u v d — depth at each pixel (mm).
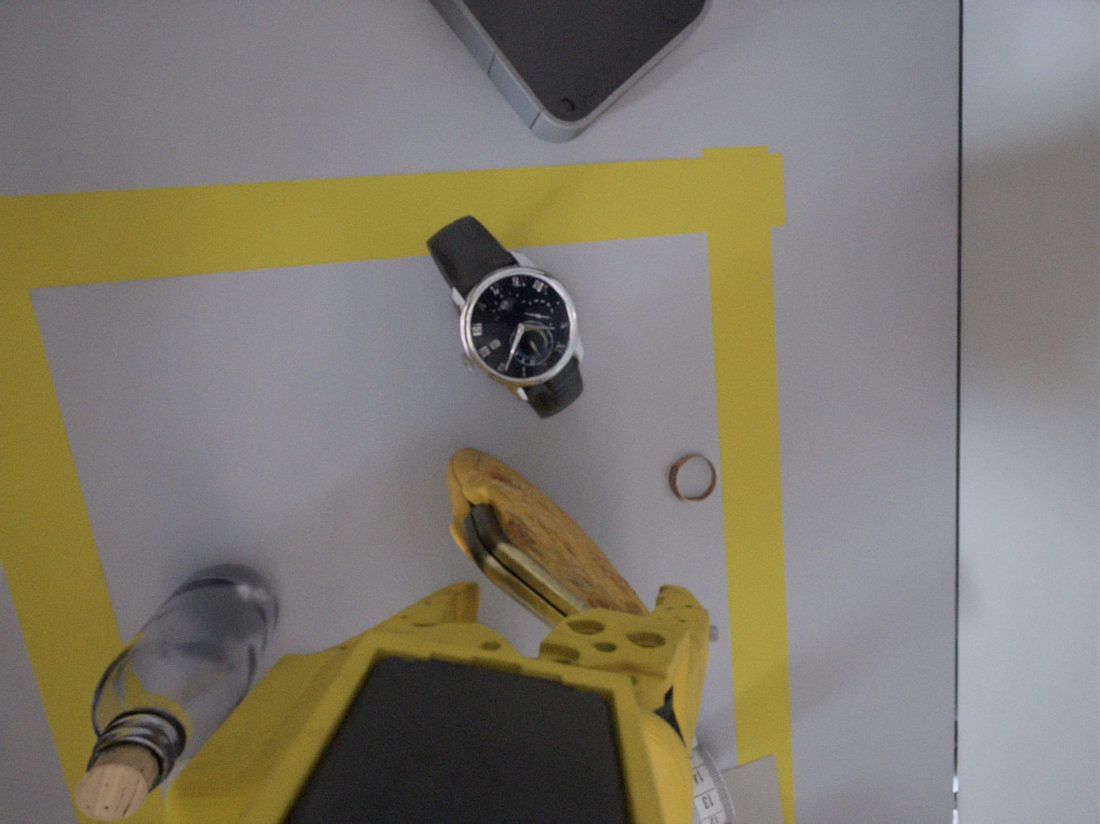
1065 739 283
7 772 237
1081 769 277
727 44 260
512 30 219
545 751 53
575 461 271
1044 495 276
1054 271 258
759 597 303
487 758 51
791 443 295
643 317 269
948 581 329
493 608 272
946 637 334
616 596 177
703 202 267
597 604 162
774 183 273
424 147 239
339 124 231
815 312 287
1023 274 271
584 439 271
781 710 316
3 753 236
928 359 305
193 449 235
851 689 324
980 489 308
